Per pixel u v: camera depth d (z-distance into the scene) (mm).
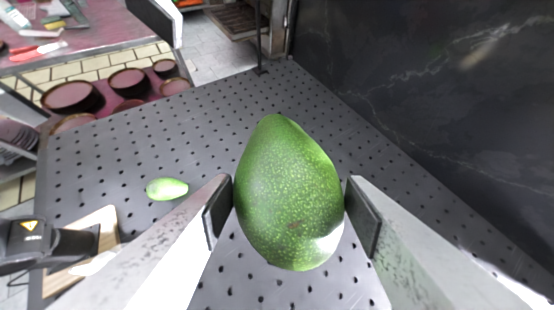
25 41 893
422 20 416
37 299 359
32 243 294
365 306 378
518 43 320
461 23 367
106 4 1188
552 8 280
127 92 1480
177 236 52
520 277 423
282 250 68
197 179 517
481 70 373
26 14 1021
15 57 788
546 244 412
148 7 90
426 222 483
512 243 464
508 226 458
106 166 524
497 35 336
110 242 404
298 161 77
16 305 986
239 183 86
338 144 616
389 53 508
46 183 490
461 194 518
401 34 463
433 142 518
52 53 849
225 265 405
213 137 604
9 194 1311
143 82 1526
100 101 1461
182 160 549
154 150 563
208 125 632
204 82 2149
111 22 1052
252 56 2528
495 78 362
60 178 497
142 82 1526
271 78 805
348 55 622
